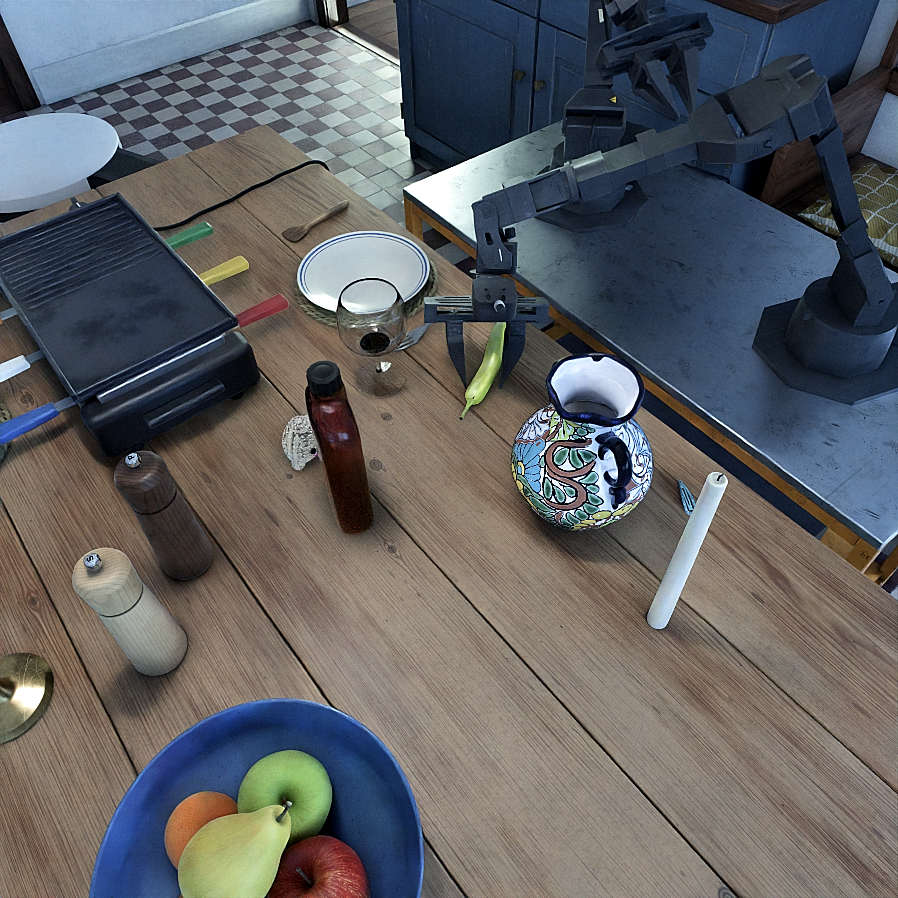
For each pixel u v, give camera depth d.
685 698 0.700
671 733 0.680
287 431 0.873
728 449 0.989
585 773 0.660
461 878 0.610
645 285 1.157
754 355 1.052
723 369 1.036
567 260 1.202
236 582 0.791
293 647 0.743
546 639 0.742
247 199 1.260
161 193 1.279
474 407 0.943
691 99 0.934
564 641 0.740
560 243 1.231
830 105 0.755
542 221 1.272
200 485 0.875
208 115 3.023
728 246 1.215
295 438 0.860
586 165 0.823
